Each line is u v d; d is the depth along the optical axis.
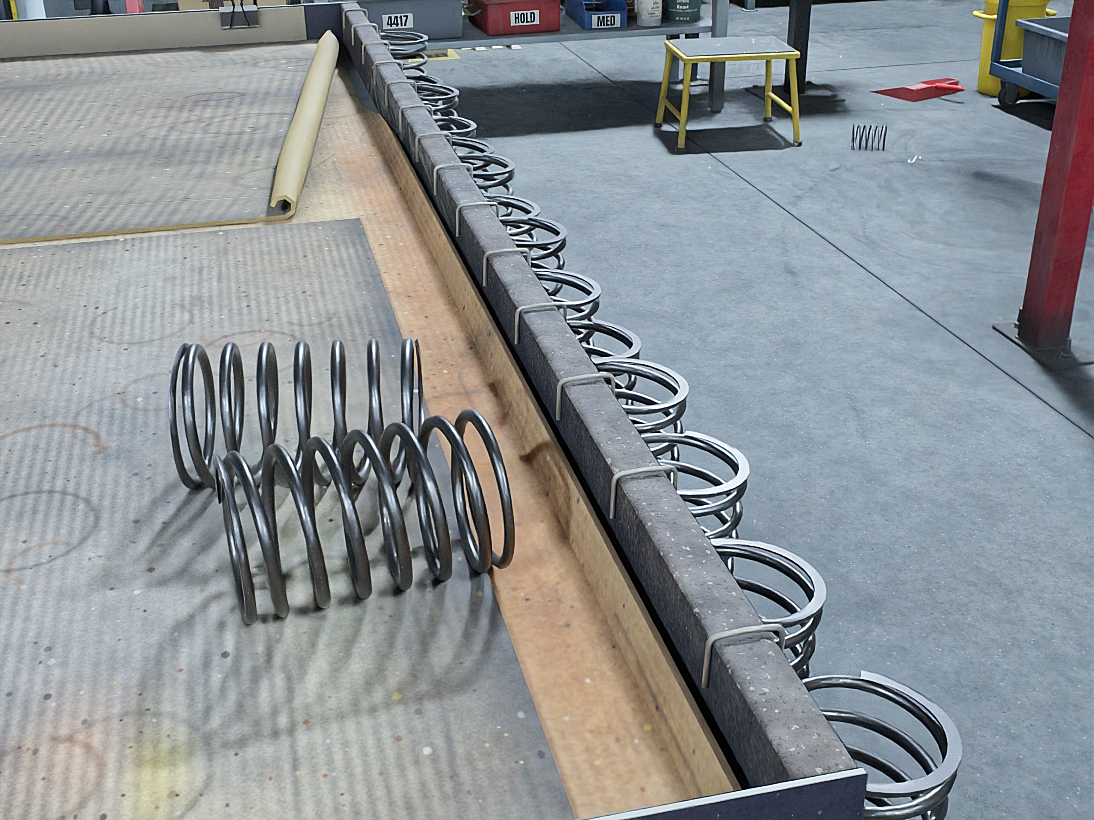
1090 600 1.980
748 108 4.693
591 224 3.572
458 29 4.368
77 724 0.551
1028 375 2.686
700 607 0.541
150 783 0.519
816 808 0.453
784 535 2.154
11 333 0.925
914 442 2.435
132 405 0.820
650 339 2.873
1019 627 1.922
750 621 0.531
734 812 0.444
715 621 0.531
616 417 0.694
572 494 0.680
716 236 3.472
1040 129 4.390
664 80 4.381
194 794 0.513
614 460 0.653
